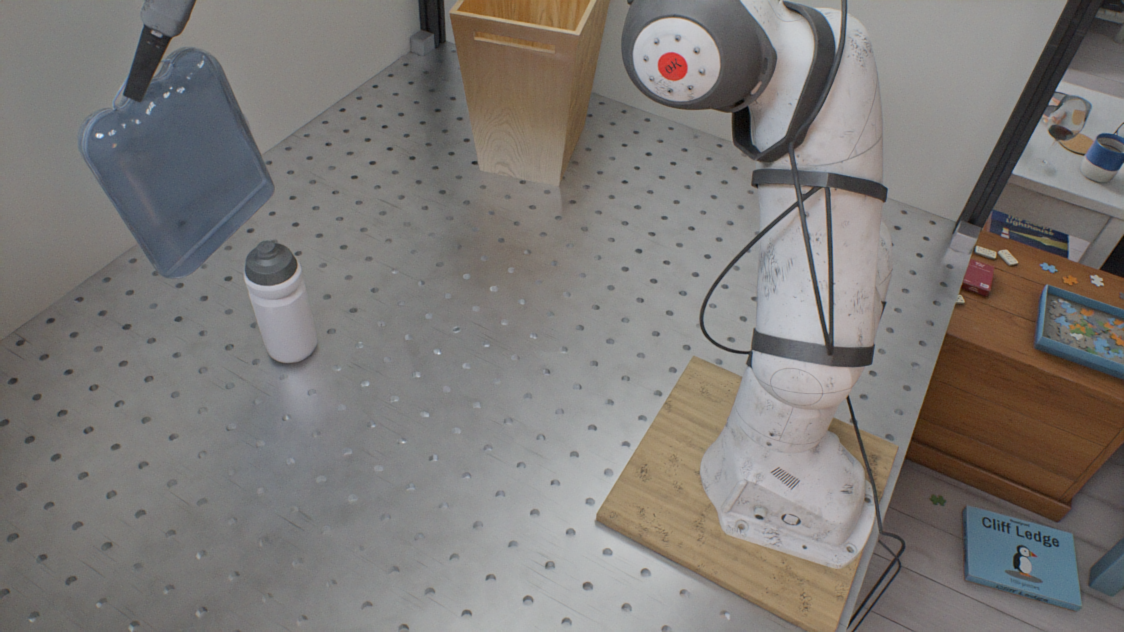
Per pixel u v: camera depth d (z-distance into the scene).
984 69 1.329
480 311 1.303
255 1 1.386
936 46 1.345
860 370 0.783
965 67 1.342
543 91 1.356
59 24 1.103
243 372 1.197
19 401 1.142
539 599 0.989
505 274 1.363
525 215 1.466
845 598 0.991
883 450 1.142
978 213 1.451
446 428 1.149
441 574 1.004
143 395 1.160
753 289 1.369
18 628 0.930
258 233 1.399
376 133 1.610
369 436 1.134
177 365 1.199
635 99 1.704
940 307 1.363
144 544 1.009
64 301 1.272
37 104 1.120
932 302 1.370
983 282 1.935
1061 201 2.067
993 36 1.292
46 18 1.084
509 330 1.279
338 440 1.127
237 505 1.052
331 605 0.970
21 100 1.098
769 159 0.713
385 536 1.034
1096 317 1.881
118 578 0.978
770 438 0.951
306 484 1.078
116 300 1.279
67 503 1.040
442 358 1.234
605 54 1.673
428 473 1.099
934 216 1.525
